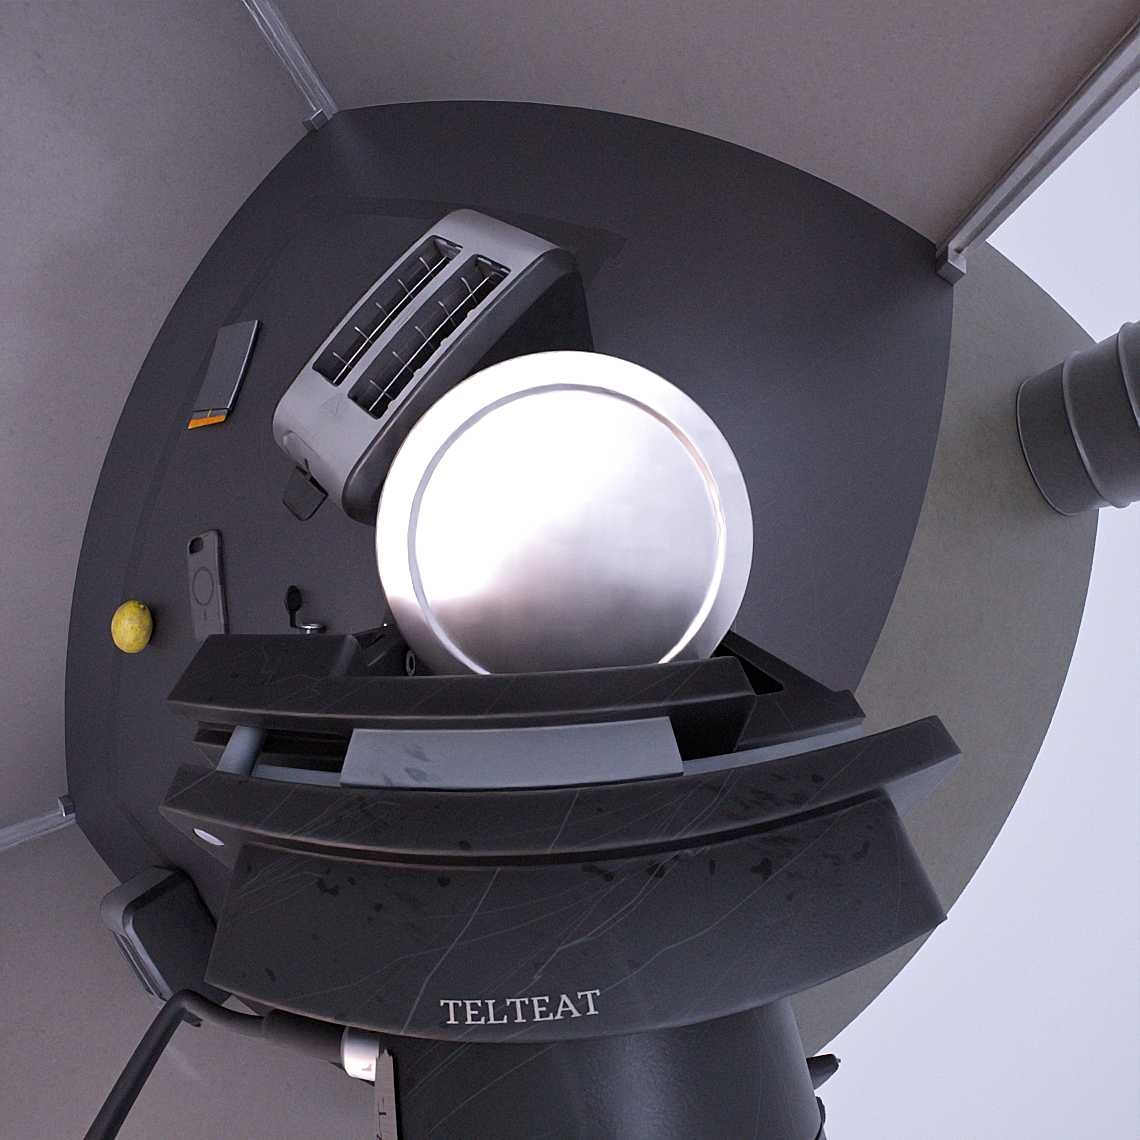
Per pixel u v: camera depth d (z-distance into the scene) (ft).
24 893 0.928
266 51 0.989
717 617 0.273
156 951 1.032
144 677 1.592
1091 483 2.683
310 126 1.642
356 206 1.582
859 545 1.334
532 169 1.503
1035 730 3.423
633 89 1.297
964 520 3.672
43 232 0.686
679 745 0.183
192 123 1.000
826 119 1.041
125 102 0.627
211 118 1.071
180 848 1.550
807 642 1.339
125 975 1.070
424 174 1.557
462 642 0.261
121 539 1.645
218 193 1.487
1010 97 0.468
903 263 1.340
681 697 0.168
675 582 0.268
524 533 0.253
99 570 1.667
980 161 0.769
